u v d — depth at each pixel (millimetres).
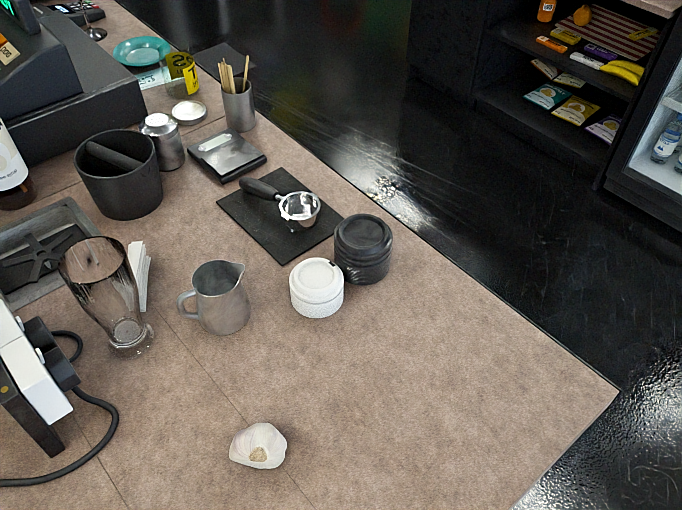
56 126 1109
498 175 2481
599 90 2684
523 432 784
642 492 1626
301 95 2861
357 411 802
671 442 1719
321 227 1023
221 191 1089
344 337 880
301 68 3018
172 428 785
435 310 913
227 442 773
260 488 734
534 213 2333
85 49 1229
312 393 819
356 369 844
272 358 856
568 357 859
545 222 2300
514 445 772
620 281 2108
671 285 2098
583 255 2189
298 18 3356
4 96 1038
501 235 2254
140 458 759
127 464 754
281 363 850
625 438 1725
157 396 816
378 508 719
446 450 767
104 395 817
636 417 1769
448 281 951
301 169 1131
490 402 812
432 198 2388
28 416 685
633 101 2106
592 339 1947
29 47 1045
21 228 1035
